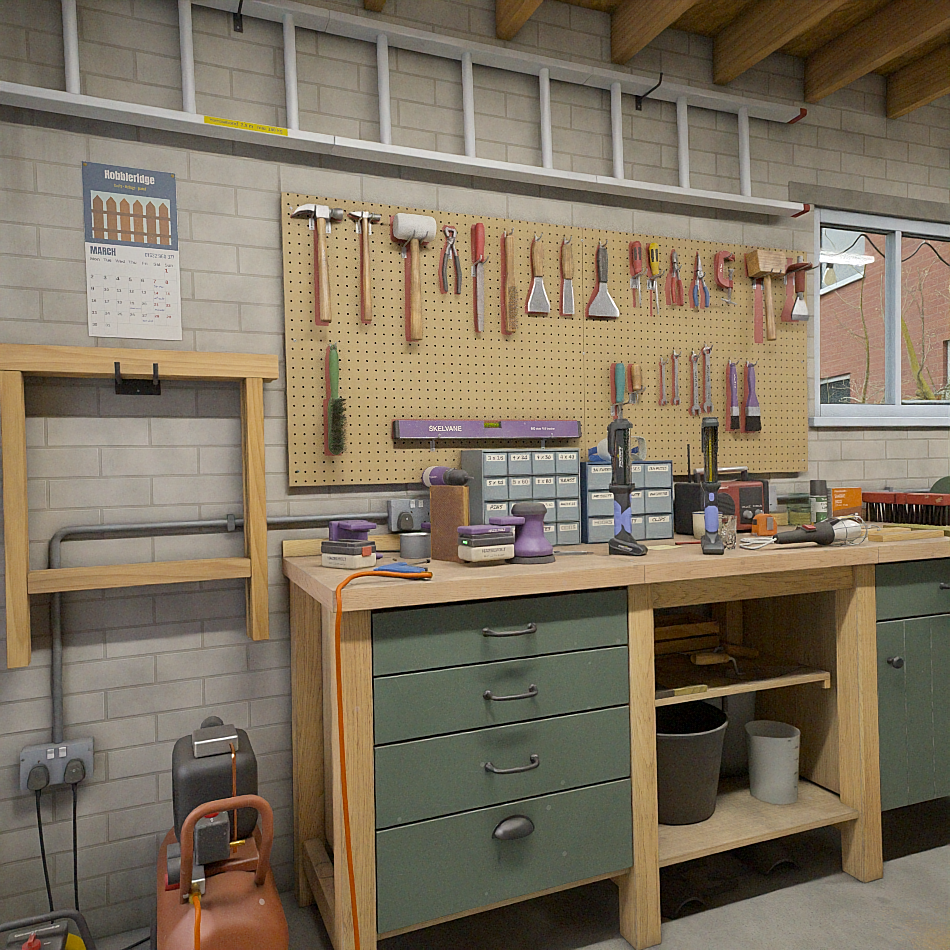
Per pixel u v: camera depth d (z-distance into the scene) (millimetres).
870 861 2086
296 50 2063
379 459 2135
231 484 2007
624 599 1783
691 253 2540
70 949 1518
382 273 2133
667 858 1845
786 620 2381
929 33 2346
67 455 1862
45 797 1854
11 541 1713
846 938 1848
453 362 2218
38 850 1850
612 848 1775
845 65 2588
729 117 2624
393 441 2150
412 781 1586
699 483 2377
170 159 1945
